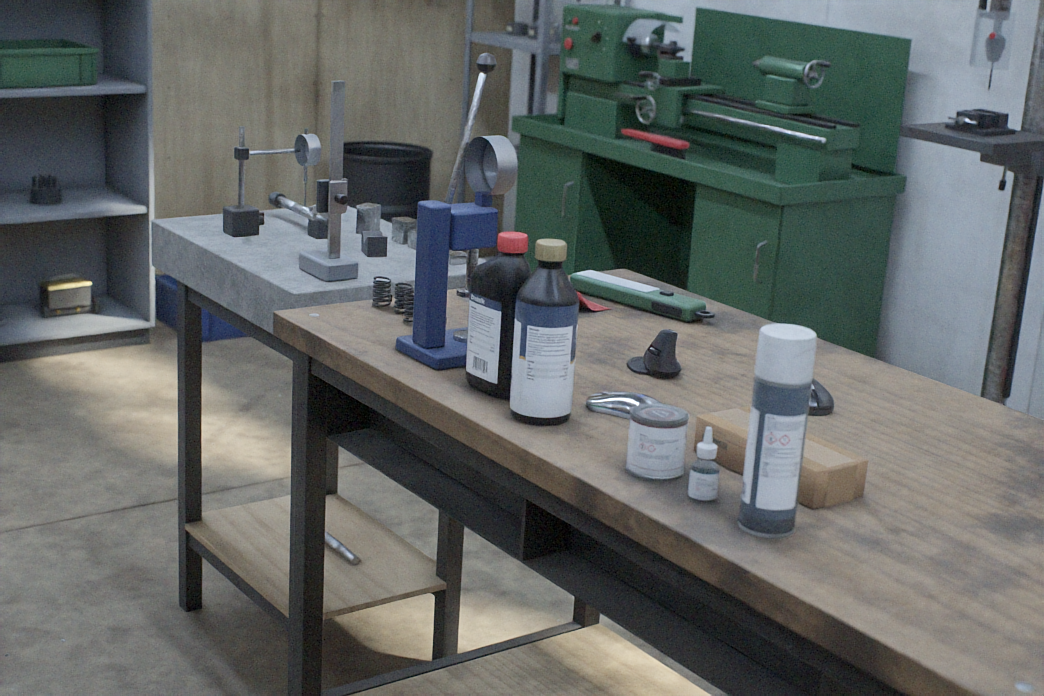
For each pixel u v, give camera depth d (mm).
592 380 2294
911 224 4774
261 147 5796
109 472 4204
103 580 3576
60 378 4929
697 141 5340
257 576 3156
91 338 5201
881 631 1560
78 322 5231
